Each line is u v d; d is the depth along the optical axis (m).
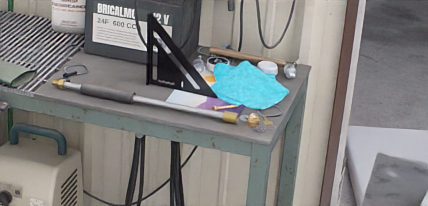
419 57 5.101
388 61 5.020
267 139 2.322
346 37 2.785
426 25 5.517
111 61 2.637
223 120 2.371
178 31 2.568
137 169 2.853
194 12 2.469
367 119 4.423
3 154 2.842
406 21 5.544
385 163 2.410
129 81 2.537
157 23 2.460
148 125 2.389
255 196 2.390
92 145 3.072
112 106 2.407
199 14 2.704
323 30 2.754
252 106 2.450
